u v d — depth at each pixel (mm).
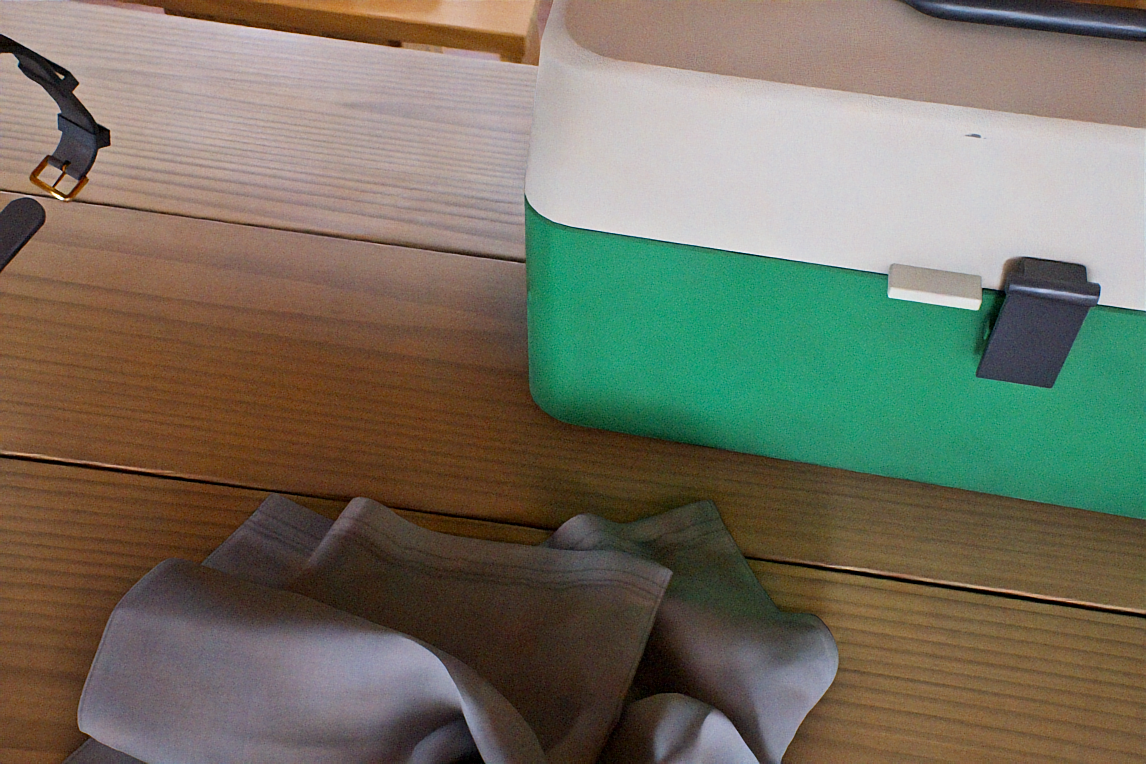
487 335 625
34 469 566
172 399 592
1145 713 522
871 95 453
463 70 745
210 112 712
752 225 488
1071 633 541
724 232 492
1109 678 530
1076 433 540
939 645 535
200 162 687
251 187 678
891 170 464
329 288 638
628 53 461
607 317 534
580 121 470
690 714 460
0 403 586
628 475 578
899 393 539
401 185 685
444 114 721
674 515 562
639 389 564
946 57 467
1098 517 577
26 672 509
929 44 471
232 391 597
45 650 515
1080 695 525
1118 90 459
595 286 523
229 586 506
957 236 478
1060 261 479
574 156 481
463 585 533
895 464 572
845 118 454
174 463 571
